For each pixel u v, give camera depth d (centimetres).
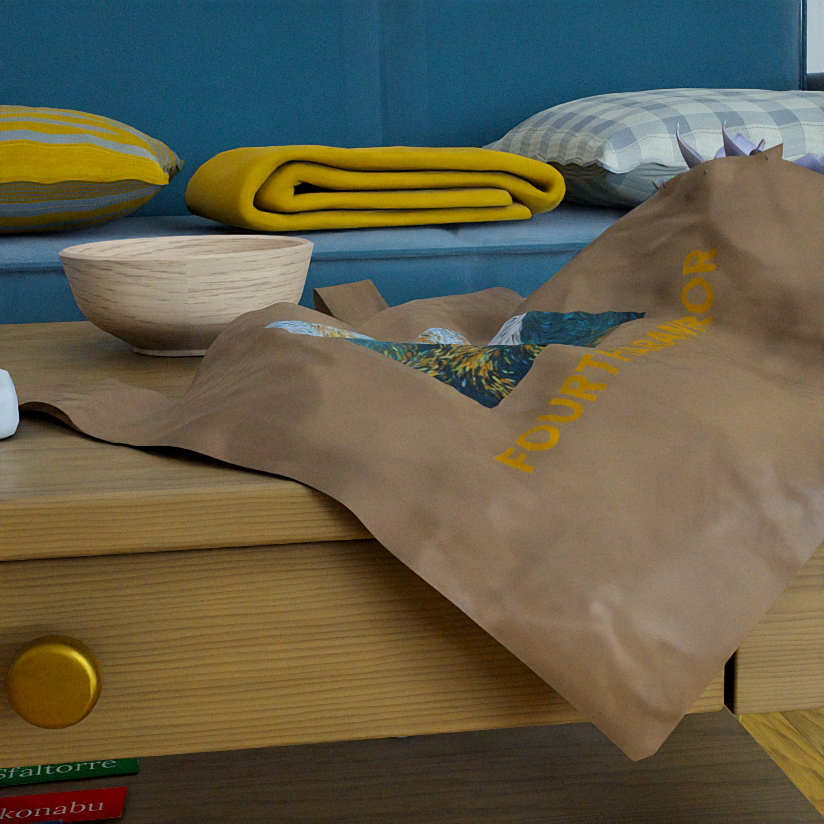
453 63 199.4
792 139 154.7
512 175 152.8
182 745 56.7
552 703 58.5
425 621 57.1
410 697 57.6
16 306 131.7
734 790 87.1
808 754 126.1
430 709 57.8
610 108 164.2
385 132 199.5
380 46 198.0
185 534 53.4
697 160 74.0
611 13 201.7
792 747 127.5
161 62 194.1
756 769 89.8
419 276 136.1
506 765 91.3
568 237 140.8
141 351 84.7
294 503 53.7
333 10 196.4
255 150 156.5
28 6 191.2
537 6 200.0
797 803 85.3
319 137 198.5
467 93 200.1
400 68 198.4
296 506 53.8
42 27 191.8
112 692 55.9
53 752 56.1
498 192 150.6
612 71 202.7
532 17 200.2
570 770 90.3
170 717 56.4
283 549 55.7
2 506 52.3
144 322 80.6
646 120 154.0
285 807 86.4
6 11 190.9
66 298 132.0
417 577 56.6
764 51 205.1
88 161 144.4
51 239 149.8
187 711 56.5
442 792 87.8
